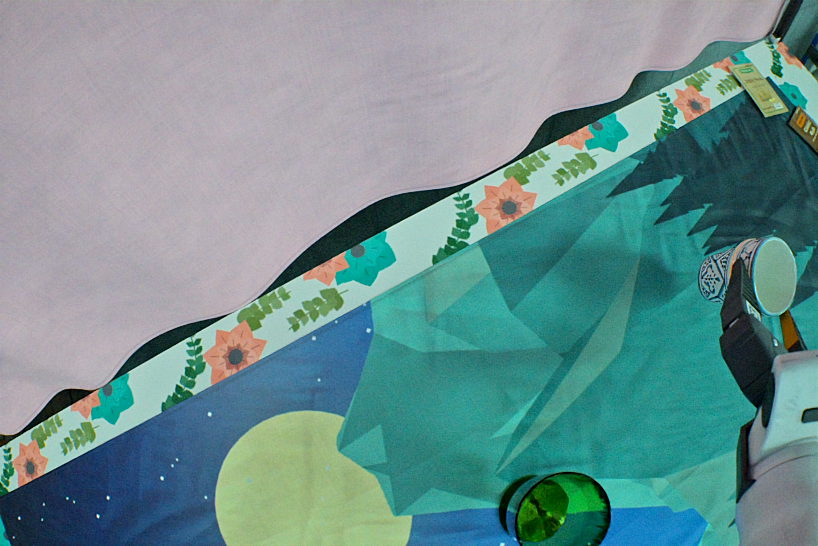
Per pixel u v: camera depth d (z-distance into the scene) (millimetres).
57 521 504
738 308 326
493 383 543
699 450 489
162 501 515
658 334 545
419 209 1034
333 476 519
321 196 558
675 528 458
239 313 596
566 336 555
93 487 522
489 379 545
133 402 563
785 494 197
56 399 1431
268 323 589
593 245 592
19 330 412
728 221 589
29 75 235
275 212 526
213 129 385
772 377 234
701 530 452
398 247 611
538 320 565
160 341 945
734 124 646
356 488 512
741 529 222
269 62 361
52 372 486
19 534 495
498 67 469
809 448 206
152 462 533
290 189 513
